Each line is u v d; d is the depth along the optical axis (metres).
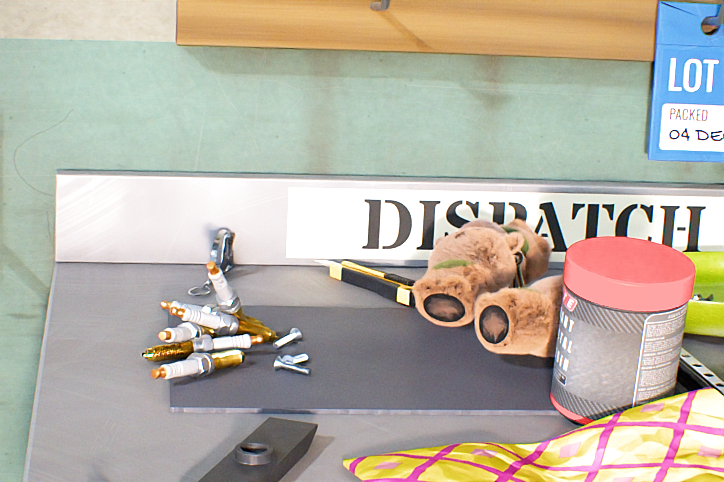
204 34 1.272
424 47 1.298
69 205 1.283
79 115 1.297
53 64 1.285
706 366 1.109
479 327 1.077
